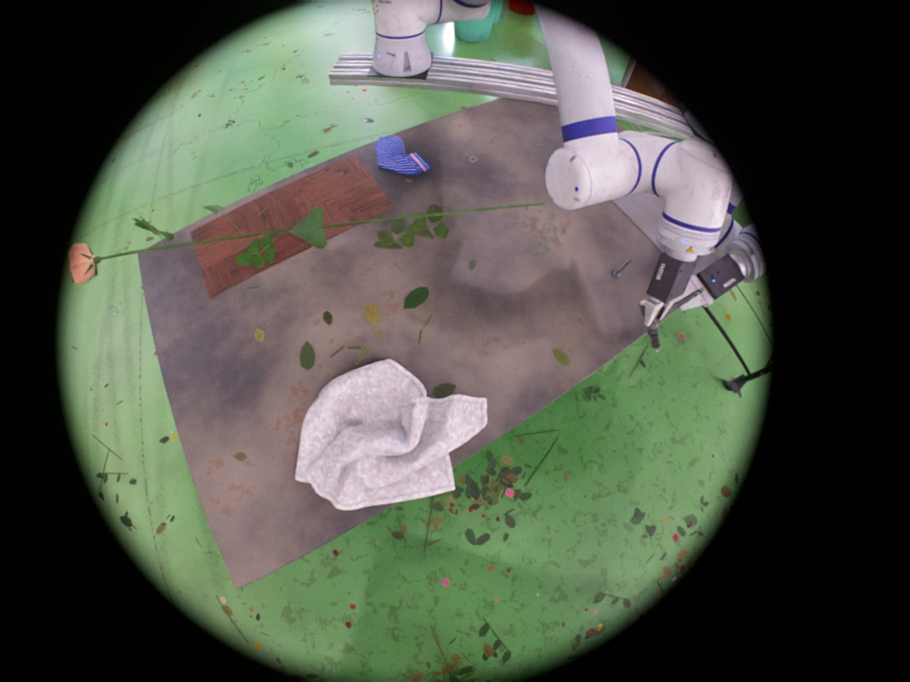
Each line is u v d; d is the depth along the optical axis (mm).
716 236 426
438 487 546
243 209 781
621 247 727
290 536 516
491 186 797
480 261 713
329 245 734
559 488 1095
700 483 1074
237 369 627
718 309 1350
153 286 704
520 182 803
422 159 833
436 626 939
